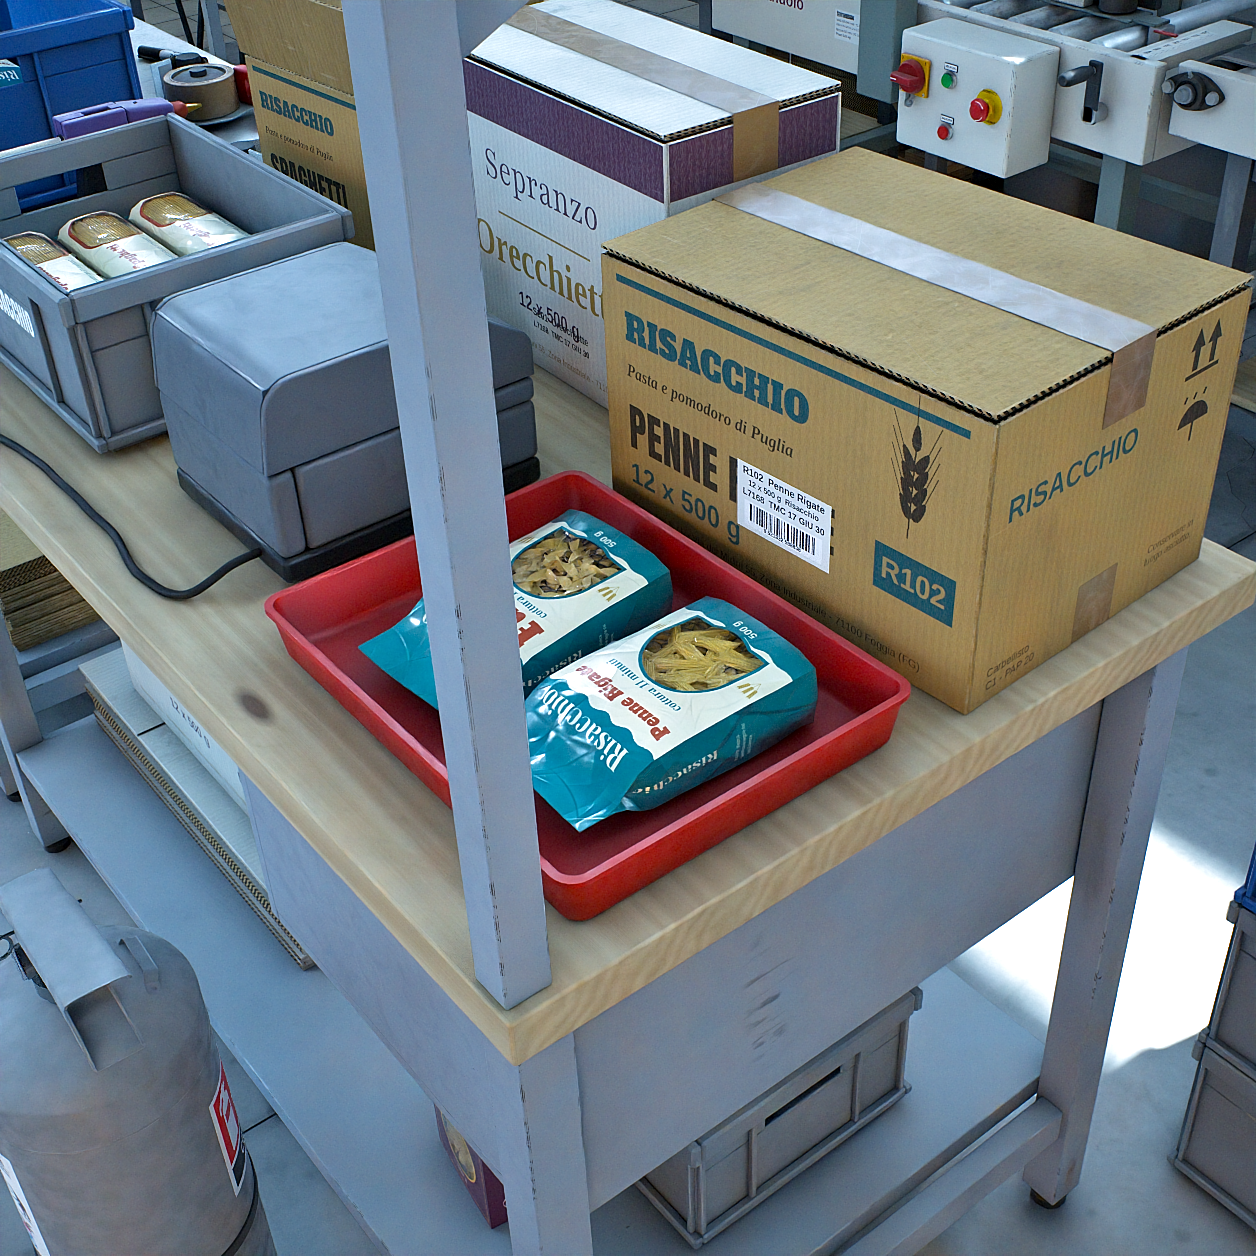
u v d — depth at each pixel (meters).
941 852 1.383
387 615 1.326
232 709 1.240
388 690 1.246
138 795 2.165
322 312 1.360
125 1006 1.224
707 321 1.236
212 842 2.029
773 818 1.119
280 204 1.676
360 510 1.368
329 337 1.321
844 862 1.291
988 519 1.100
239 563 1.366
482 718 0.861
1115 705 1.426
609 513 1.381
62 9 2.168
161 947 1.390
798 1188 1.643
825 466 1.202
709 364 1.256
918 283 1.215
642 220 1.420
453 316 0.731
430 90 0.672
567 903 1.030
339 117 1.770
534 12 1.644
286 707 1.239
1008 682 1.221
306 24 1.710
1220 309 1.188
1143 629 1.275
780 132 1.422
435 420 0.752
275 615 1.250
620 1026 1.199
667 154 1.361
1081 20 2.811
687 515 1.363
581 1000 1.017
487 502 0.794
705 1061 1.297
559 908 1.043
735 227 1.313
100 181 1.917
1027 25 2.839
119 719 2.181
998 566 1.136
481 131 1.590
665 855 1.059
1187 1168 1.847
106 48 2.034
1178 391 1.200
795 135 1.433
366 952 1.368
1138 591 1.301
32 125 2.021
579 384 1.620
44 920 1.234
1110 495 1.200
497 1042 1.011
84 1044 1.214
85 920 1.231
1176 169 3.630
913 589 1.184
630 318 1.309
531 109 1.500
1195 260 1.228
